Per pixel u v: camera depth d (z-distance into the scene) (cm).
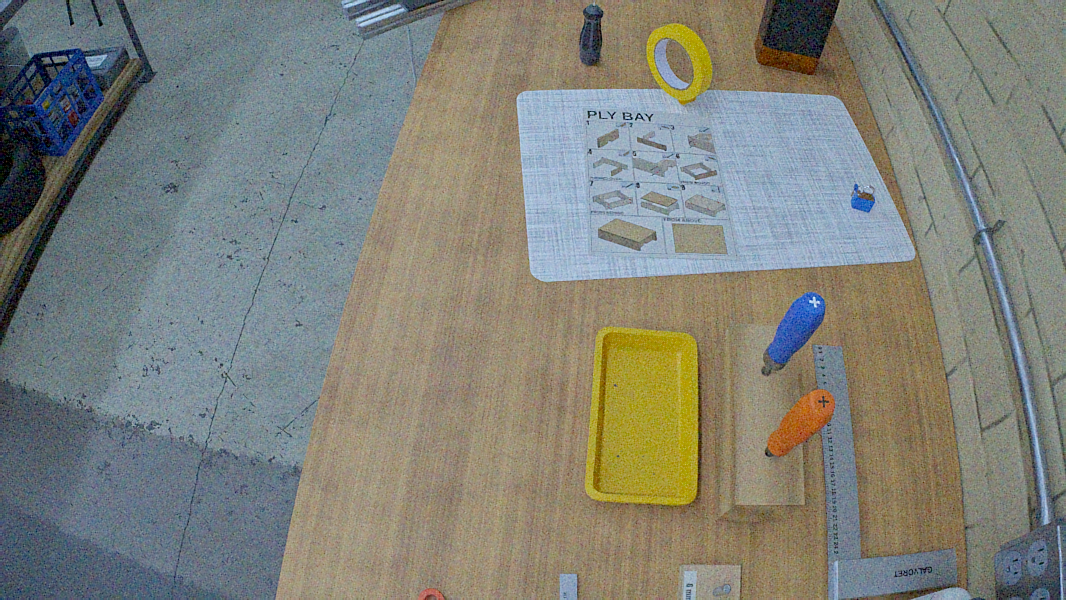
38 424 149.0
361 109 223.1
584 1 108.1
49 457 143.5
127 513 137.4
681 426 63.6
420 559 56.1
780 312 72.0
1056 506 40.5
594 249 76.6
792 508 53.3
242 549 135.6
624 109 91.0
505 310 72.0
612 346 69.0
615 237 77.7
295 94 229.1
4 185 165.6
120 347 166.2
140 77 242.2
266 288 179.4
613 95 92.8
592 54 94.8
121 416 153.5
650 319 71.5
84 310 173.1
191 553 133.5
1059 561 33.4
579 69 96.4
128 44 259.5
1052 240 47.6
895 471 60.0
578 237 77.7
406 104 224.3
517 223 79.0
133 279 180.4
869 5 93.5
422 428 63.9
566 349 69.3
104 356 164.1
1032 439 44.6
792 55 95.8
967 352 62.8
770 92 94.7
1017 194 54.3
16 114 207.7
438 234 78.0
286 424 155.7
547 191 81.8
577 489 60.4
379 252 76.4
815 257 76.4
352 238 190.0
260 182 203.3
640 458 61.8
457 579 55.1
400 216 79.6
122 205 198.5
